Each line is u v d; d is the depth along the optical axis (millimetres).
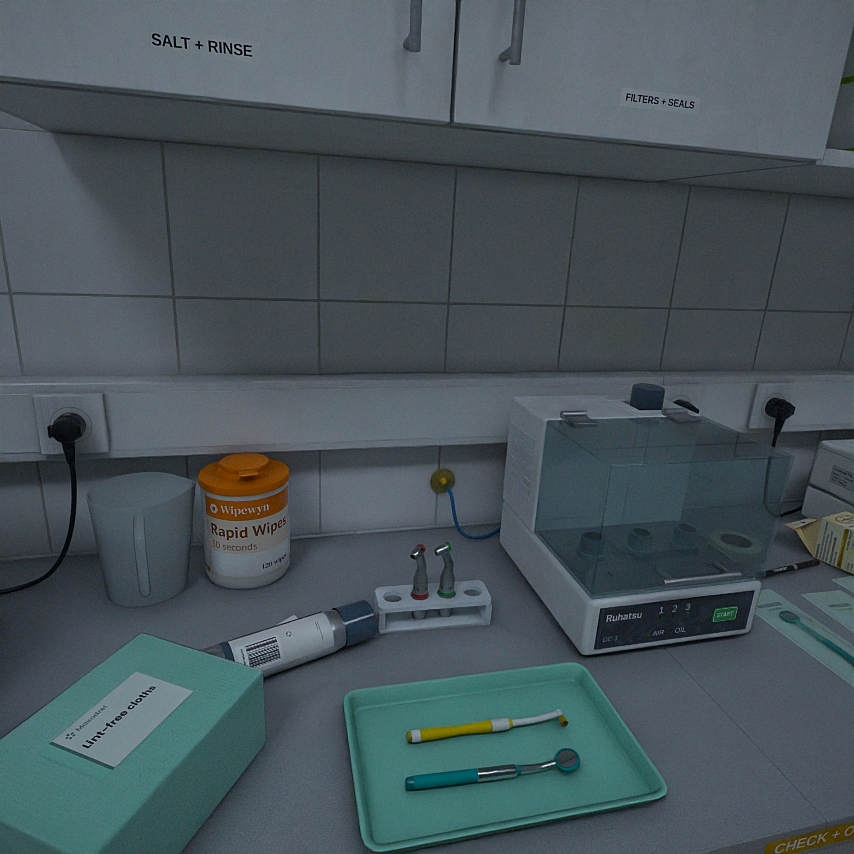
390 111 542
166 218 809
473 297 948
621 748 613
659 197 974
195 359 872
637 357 1055
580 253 970
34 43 465
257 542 828
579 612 731
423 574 778
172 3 478
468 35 539
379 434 927
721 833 533
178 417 844
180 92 498
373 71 529
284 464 883
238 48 498
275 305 877
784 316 1106
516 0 508
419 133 616
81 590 829
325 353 917
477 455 1036
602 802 536
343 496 997
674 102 604
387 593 796
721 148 632
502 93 561
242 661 650
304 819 525
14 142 741
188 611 796
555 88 571
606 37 569
